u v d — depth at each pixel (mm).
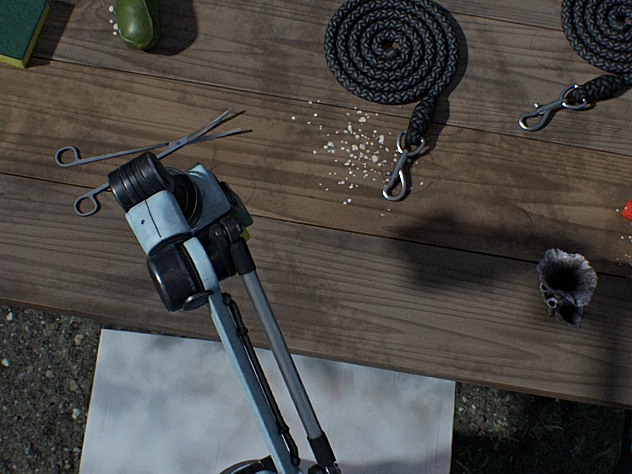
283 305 1751
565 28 1904
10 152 1812
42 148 1816
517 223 1807
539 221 1810
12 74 1855
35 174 1802
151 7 1841
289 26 1901
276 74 1872
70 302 1740
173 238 1239
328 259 1777
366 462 1779
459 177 1828
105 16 1894
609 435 2484
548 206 1818
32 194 1792
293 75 1873
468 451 2462
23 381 2472
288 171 1820
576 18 1909
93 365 2489
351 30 1888
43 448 2429
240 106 1852
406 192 1816
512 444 2470
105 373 1807
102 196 1795
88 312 1736
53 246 1766
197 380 1809
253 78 1868
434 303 1761
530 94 1879
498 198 1819
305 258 1776
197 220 1352
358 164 1828
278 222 1793
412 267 1778
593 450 2472
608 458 2468
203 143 1829
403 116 1858
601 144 1856
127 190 1260
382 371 1825
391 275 1773
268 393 1272
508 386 1735
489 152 1844
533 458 2462
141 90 1854
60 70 1860
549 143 1853
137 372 1810
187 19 1898
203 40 1887
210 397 1802
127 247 1770
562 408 2499
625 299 1775
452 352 1738
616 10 1915
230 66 1874
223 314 1246
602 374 1736
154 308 1742
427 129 1852
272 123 1845
